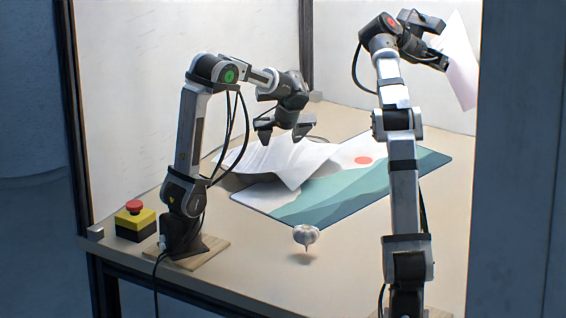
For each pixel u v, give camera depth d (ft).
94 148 8.898
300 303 8.065
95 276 9.096
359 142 10.315
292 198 9.409
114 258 8.806
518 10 4.881
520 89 5.014
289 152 9.801
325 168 9.875
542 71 4.921
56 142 15.136
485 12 4.975
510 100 5.062
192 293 8.516
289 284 8.286
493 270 5.443
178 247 8.567
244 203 9.349
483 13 4.983
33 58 14.520
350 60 10.849
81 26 8.472
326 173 9.792
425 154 10.078
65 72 8.372
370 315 7.860
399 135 7.635
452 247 8.697
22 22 14.274
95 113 8.819
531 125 5.047
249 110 10.545
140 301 12.796
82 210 8.806
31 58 14.505
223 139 10.351
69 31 8.217
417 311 7.566
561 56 4.844
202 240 8.796
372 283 8.276
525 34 4.904
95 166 8.955
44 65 14.641
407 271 7.536
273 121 9.313
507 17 4.923
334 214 9.161
